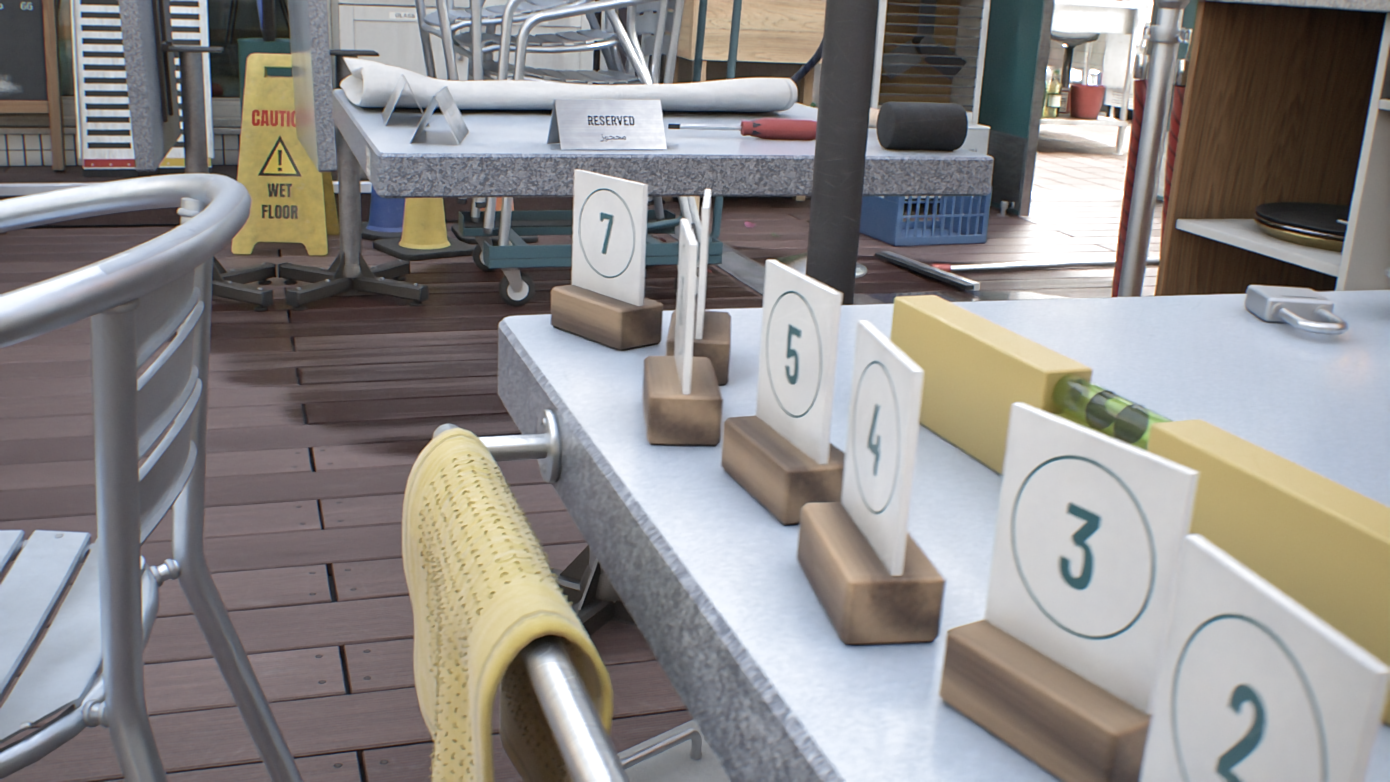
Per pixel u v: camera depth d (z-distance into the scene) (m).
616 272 0.690
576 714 0.378
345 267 3.741
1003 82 5.705
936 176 1.524
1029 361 0.511
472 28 3.465
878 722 0.351
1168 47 2.692
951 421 0.565
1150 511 0.310
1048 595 0.341
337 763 1.585
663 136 1.457
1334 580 0.374
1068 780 0.324
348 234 3.717
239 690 1.210
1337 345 0.768
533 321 0.728
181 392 0.972
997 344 0.533
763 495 0.486
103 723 0.912
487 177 1.365
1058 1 7.658
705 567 0.438
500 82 1.734
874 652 0.388
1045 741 0.329
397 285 3.699
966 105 5.593
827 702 0.360
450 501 0.526
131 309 0.798
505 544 0.473
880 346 0.397
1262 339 0.772
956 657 0.354
